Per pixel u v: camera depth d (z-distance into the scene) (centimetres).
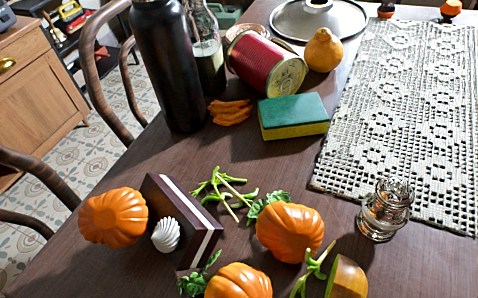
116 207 33.2
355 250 35.6
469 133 44.2
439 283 32.3
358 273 29.3
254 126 50.9
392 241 35.7
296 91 54.4
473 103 48.1
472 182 39.1
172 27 38.1
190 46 42.5
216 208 41.5
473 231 35.4
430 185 39.4
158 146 50.6
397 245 35.4
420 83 52.7
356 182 41.1
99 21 60.3
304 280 32.2
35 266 39.1
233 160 46.7
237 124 51.8
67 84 150.0
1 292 115.7
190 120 49.1
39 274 38.3
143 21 37.1
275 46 51.1
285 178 43.3
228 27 177.7
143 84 194.5
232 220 40.0
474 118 46.4
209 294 27.9
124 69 68.3
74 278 37.4
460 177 39.7
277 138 47.6
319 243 33.1
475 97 49.2
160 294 34.9
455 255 33.9
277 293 33.5
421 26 63.8
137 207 34.2
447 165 41.1
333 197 40.4
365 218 34.1
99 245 40.0
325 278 33.2
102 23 61.1
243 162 46.2
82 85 179.7
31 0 144.3
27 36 127.5
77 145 164.3
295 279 34.3
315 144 46.8
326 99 53.2
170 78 42.8
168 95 45.0
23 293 37.0
